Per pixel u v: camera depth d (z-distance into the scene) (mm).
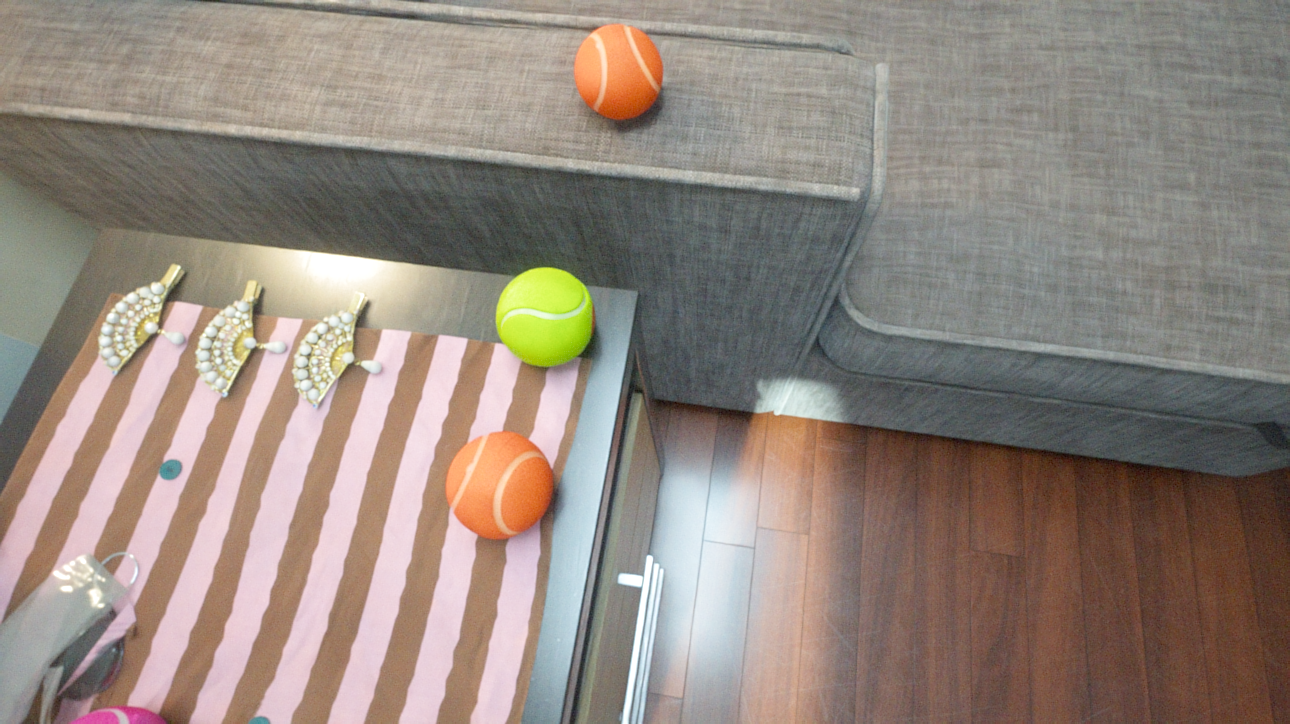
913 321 673
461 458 394
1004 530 1042
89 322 503
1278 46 728
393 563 429
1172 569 1012
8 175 665
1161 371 663
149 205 678
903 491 1070
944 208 692
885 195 717
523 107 519
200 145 553
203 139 547
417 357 480
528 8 816
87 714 365
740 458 1100
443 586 422
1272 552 1015
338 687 404
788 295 644
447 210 595
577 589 419
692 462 1101
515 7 819
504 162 503
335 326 482
